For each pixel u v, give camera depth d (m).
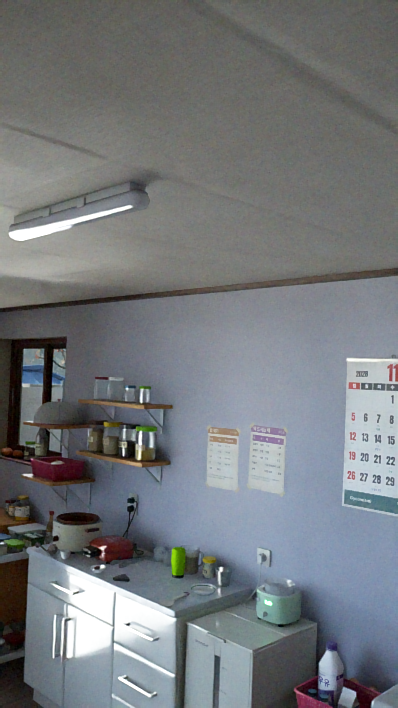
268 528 2.911
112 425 3.539
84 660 3.052
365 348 2.601
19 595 4.221
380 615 2.494
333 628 2.642
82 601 3.086
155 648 2.697
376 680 2.492
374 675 2.499
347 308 2.671
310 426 2.775
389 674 2.454
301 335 2.833
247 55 0.873
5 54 0.894
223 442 3.135
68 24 0.811
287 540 2.831
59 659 3.202
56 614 3.185
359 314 2.629
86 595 3.066
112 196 1.511
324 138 1.165
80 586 3.104
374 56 0.861
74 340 4.110
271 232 1.938
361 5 0.746
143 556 3.326
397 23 0.781
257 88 0.973
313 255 2.274
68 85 0.986
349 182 1.419
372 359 2.570
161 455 3.457
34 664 3.366
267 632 2.550
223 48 0.857
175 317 3.432
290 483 2.836
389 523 2.487
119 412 3.738
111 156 1.299
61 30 0.826
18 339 4.912
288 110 1.049
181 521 3.320
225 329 3.165
